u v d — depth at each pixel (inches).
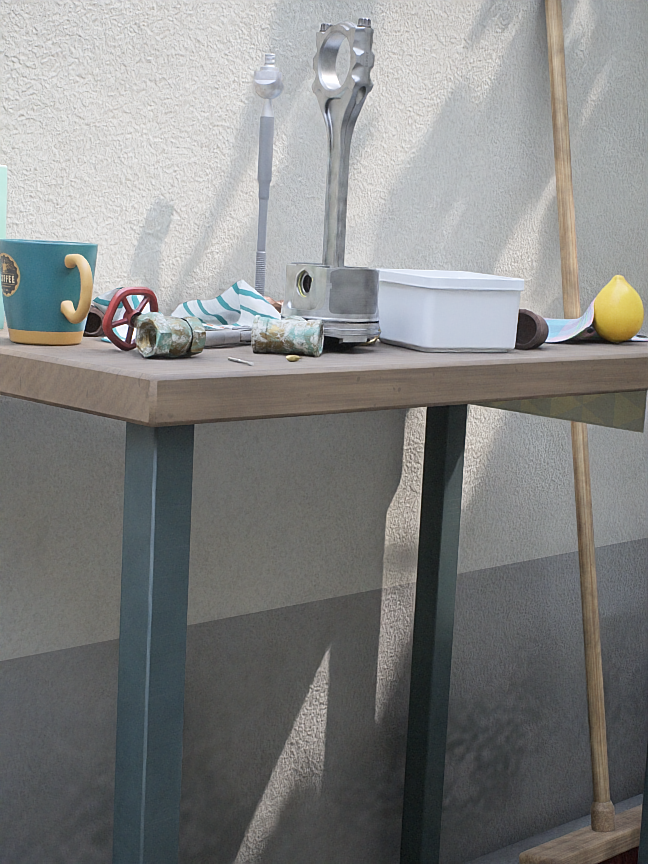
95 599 68.66
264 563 75.65
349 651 80.82
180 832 74.15
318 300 55.70
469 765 89.32
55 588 67.05
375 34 76.08
